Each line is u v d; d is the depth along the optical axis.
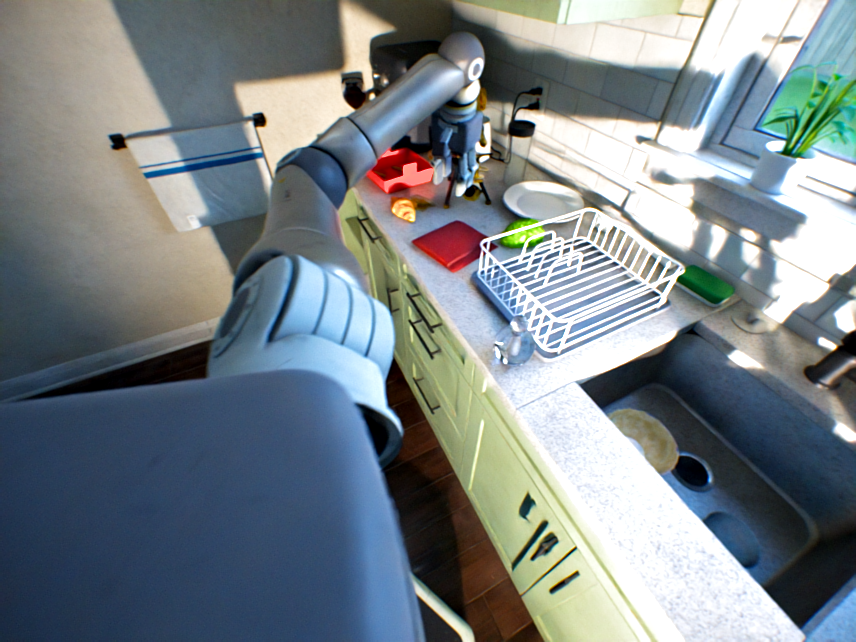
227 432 0.131
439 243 0.978
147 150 1.284
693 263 0.932
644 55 0.876
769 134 0.787
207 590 0.100
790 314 0.780
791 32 0.704
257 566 0.103
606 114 1.016
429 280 0.902
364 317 0.255
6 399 1.686
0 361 1.584
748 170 0.807
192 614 0.096
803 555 0.677
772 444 0.749
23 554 0.105
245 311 0.225
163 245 1.578
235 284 0.291
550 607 0.905
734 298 0.856
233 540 0.108
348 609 0.097
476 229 1.057
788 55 0.718
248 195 1.527
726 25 0.721
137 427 0.132
